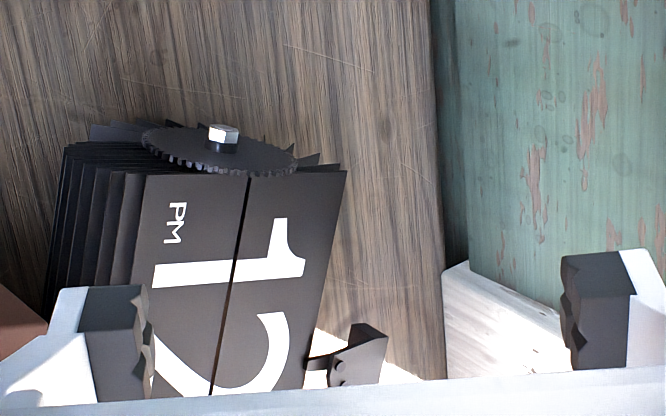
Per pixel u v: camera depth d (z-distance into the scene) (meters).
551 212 0.455
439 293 0.510
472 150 0.475
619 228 0.432
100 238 0.345
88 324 0.215
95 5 0.378
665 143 0.402
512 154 0.459
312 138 0.444
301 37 0.426
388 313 0.496
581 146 0.431
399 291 0.496
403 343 0.507
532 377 0.180
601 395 0.174
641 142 0.410
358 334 0.417
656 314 0.207
